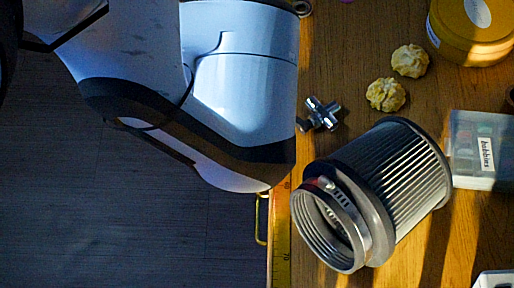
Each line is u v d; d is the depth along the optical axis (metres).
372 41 1.140
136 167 2.075
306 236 0.935
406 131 0.904
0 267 1.916
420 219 0.897
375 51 1.129
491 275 0.857
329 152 1.034
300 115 1.067
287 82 0.677
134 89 0.515
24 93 2.211
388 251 0.858
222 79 0.663
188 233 1.967
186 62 0.701
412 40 1.141
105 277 1.901
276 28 0.671
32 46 0.462
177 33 0.528
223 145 0.610
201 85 0.678
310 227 0.940
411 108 1.073
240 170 0.645
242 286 1.888
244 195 2.028
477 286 0.873
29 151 2.103
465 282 0.932
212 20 0.670
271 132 0.660
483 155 0.993
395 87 1.059
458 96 1.085
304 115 1.067
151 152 2.101
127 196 2.026
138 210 2.003
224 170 0.648
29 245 1.949
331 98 1.083
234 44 0.662
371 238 0.850
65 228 1.975
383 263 0.882
